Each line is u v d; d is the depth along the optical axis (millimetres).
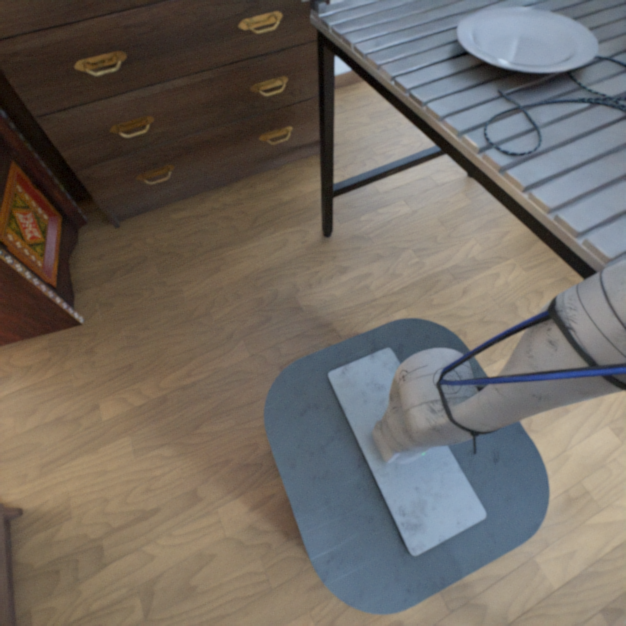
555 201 464
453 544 618
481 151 529
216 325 1190
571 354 287
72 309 1161
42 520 915
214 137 1294
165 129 1196
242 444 998
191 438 1009
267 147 1423
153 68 1048
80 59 958
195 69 1098
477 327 1158
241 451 988
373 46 682
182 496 935
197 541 883
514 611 798
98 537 893
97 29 927
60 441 1014
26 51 899
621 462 945
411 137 1659
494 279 1250
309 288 1253
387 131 1686
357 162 1580
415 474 667
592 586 816
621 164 496
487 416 360
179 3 960
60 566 865
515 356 332
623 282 263
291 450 705
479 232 1359
